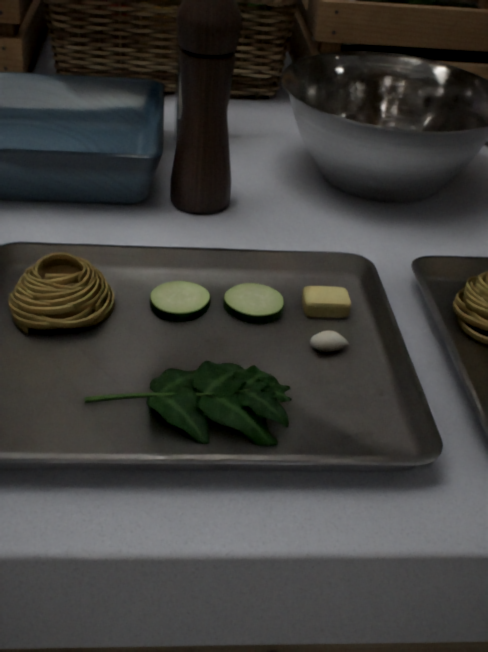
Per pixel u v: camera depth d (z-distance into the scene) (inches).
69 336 23.00
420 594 18.55
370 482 19.44
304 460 18.76
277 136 36.30
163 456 18.49
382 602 18.61
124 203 29.78
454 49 38.29
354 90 35.18
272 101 39.84
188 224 29.09
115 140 34.00
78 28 36.97
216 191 29.35
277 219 29.91
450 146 29.02
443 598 18.69
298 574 17.87
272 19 37.23
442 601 18.74
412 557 17.84
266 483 19.15
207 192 29.23
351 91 35.15
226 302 24.40
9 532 17.42
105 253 25.87
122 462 18.37
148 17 36.91
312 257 26.49
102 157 28.13
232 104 39.09
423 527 18.42
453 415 21.67
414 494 19.23
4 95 34.19
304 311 24.63
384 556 17.77
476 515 18.84
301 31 41.50
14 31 36.93
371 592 18.39
